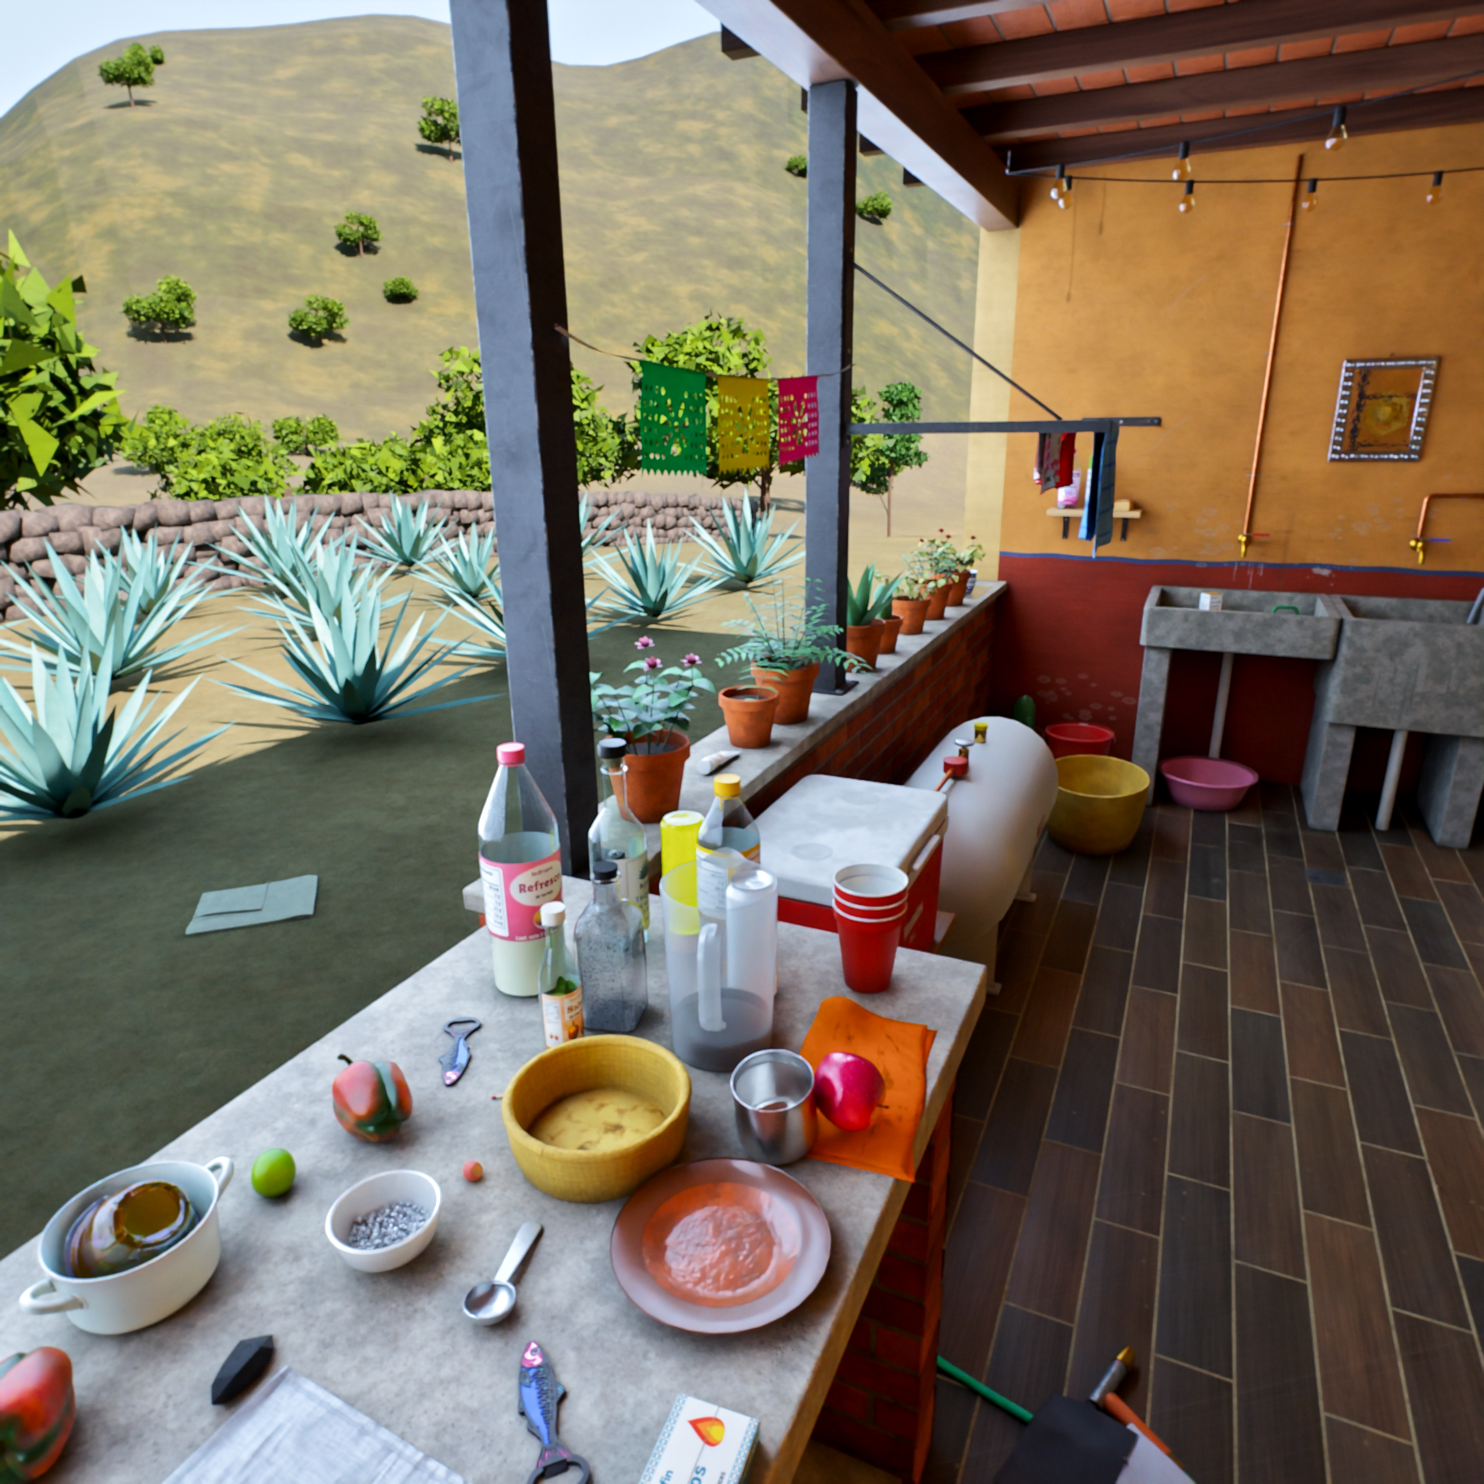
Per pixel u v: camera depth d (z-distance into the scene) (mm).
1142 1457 1574
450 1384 772
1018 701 4644
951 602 4161
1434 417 3901
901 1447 1499
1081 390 4414
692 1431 711
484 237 1423
